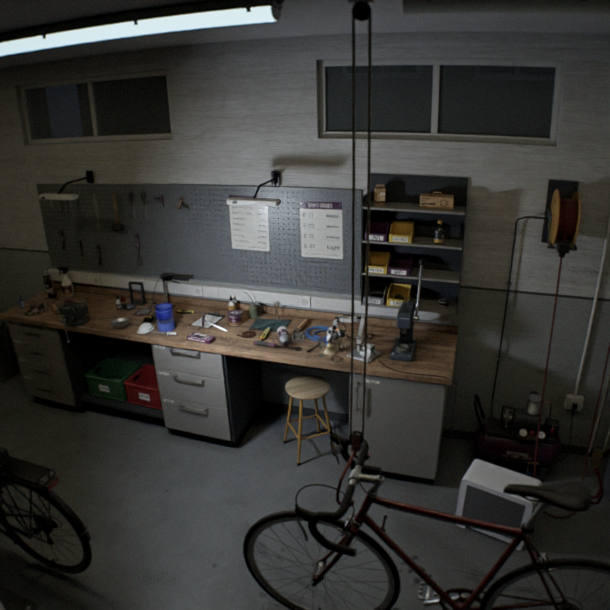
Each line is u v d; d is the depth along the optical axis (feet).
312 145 11.249
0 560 9.384
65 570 8.950
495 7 4.865
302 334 11.943
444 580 9.015
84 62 12.133
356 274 12.025
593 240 10.155
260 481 11.705
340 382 13.337
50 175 13.736
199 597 8.813
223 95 11.417
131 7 5.788
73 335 13.592
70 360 13.552
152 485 11.577
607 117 9.224
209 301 13.551
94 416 14.118
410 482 11.525
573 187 9.866
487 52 9.475
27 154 13.722
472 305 11.496
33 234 14.735
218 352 11.506
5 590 8.720
